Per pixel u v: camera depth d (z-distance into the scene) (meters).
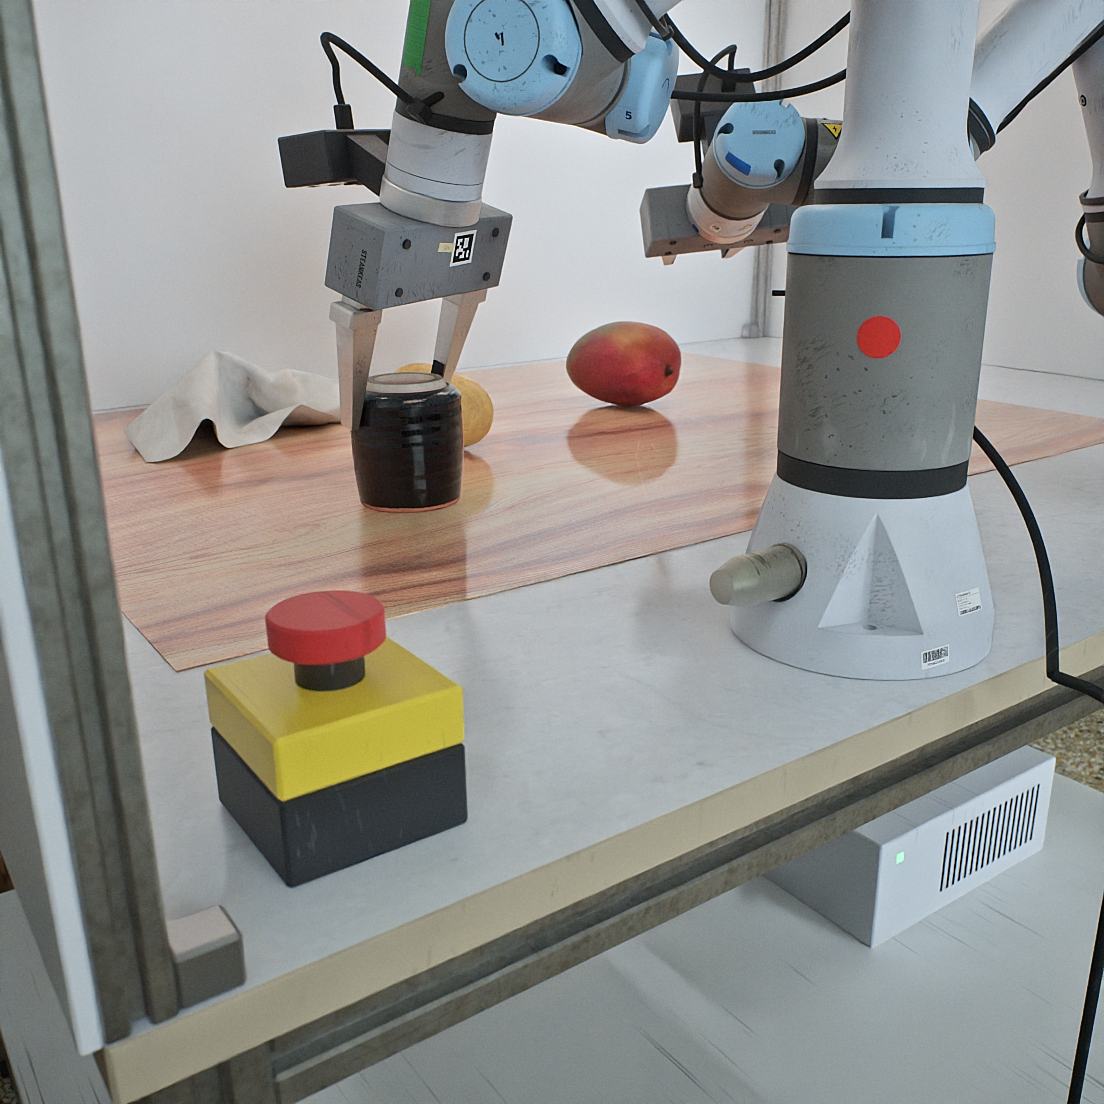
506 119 1.345
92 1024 0.282
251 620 0.572
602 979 1.037
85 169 1.091
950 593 0.493
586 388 1.115
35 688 0.253
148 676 0.510
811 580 0.500
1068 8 0.667
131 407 1.169
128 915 0.286
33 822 0.268
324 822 0.351
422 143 0.659
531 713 0.468
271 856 0.359
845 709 0.468
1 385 0.233
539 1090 0.909
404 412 0.735
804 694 0.483
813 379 0.490
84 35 1.061
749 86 0.904
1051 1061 0.932
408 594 0.607
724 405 1.132
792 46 1.531
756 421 1.051
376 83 1.240
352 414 0.734
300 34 1.178
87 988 0.279
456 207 0.681
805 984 1.027
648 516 0.747
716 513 0.752
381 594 0.607
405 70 0.651
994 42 0.680
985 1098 0.895
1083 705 0.578
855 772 0.454
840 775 0.448
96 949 0.278
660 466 0.883
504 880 0.355
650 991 1.020
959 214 0.454
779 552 0.503
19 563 0.245
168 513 0.769
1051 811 1.306
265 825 0.358
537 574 0.636
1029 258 1.304
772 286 1.646
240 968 0.305
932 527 0.491
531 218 1.401
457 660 0.523
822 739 0.443
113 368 1.154
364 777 0.357
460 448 0.773
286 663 0.389
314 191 1.230
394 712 0.356
